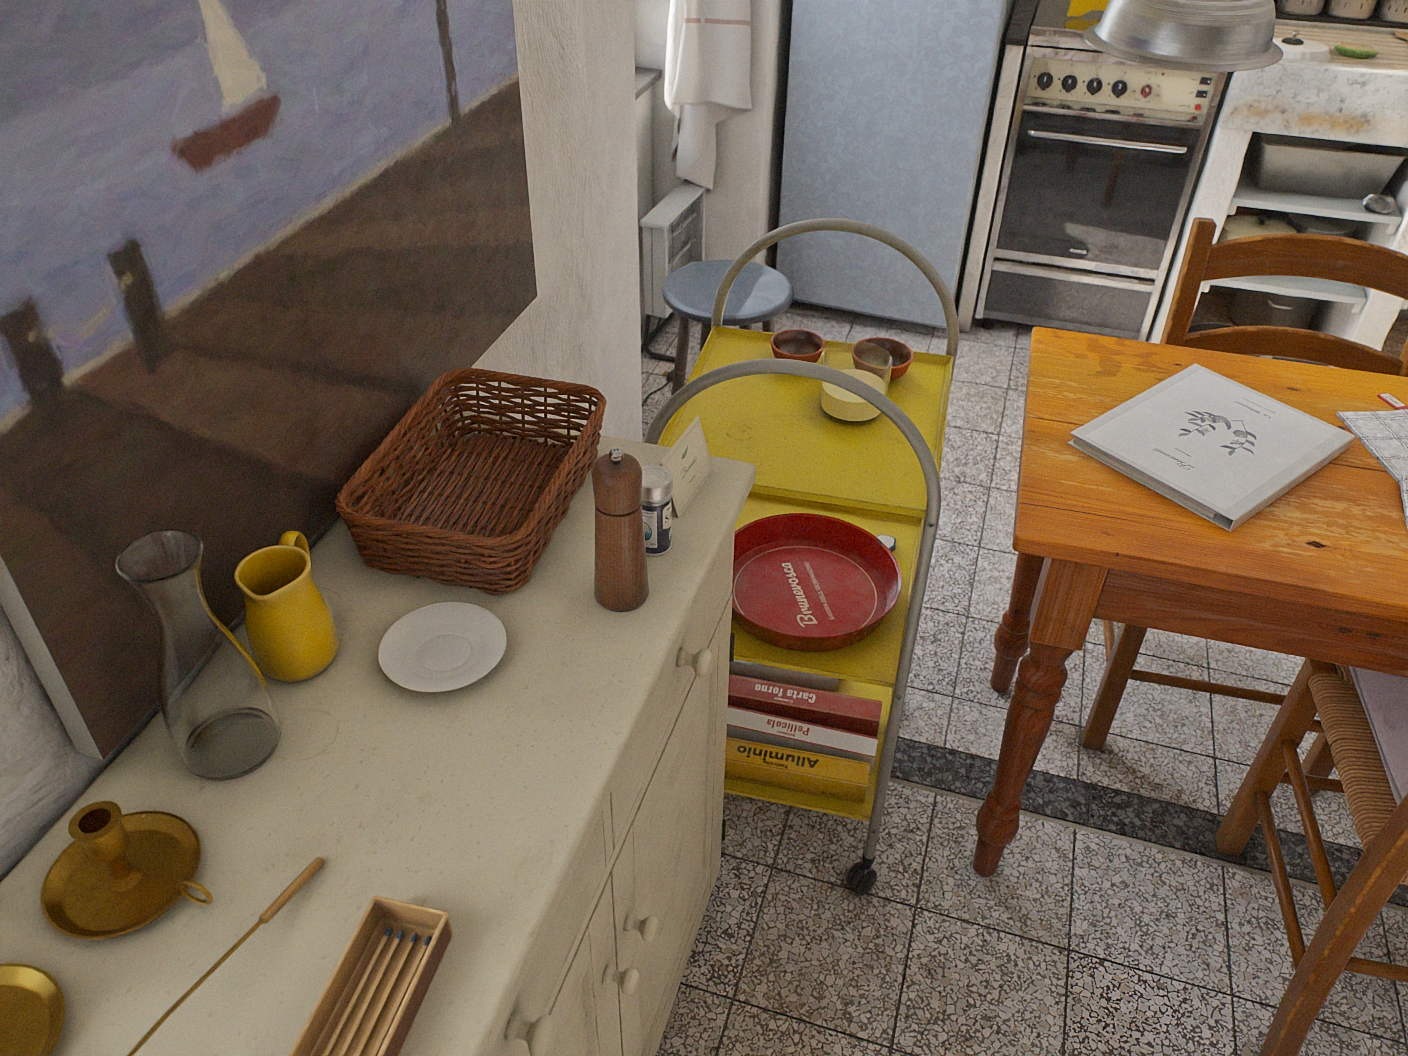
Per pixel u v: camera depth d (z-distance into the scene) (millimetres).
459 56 1232
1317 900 1876
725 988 1738
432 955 787
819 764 1835
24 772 874
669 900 1436
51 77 735
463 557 1082
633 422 2456
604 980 1151
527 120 1492
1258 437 1544
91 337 811
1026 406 1640
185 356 909
